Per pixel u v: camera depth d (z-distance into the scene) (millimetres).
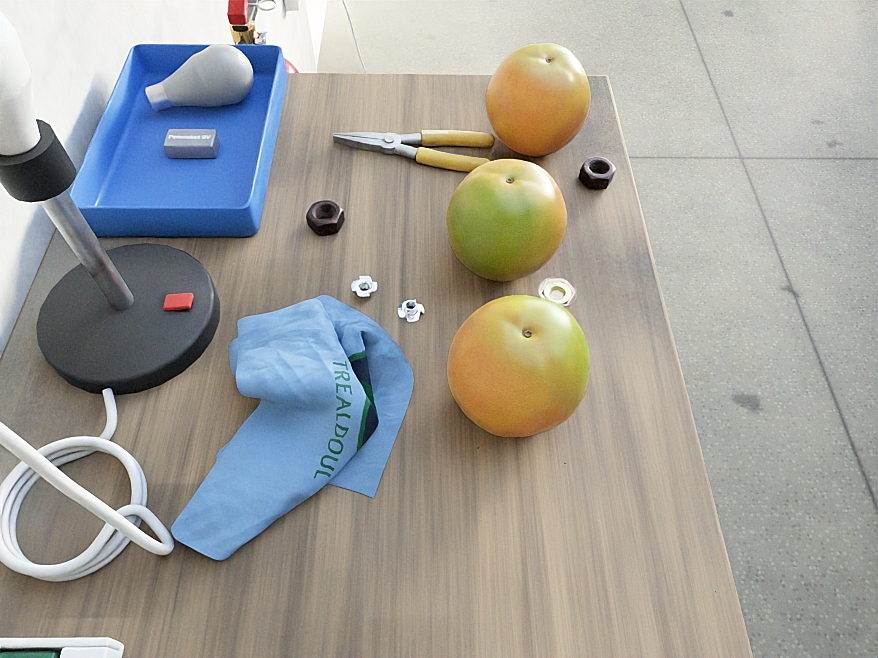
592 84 731
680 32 2178
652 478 476
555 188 522
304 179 641
